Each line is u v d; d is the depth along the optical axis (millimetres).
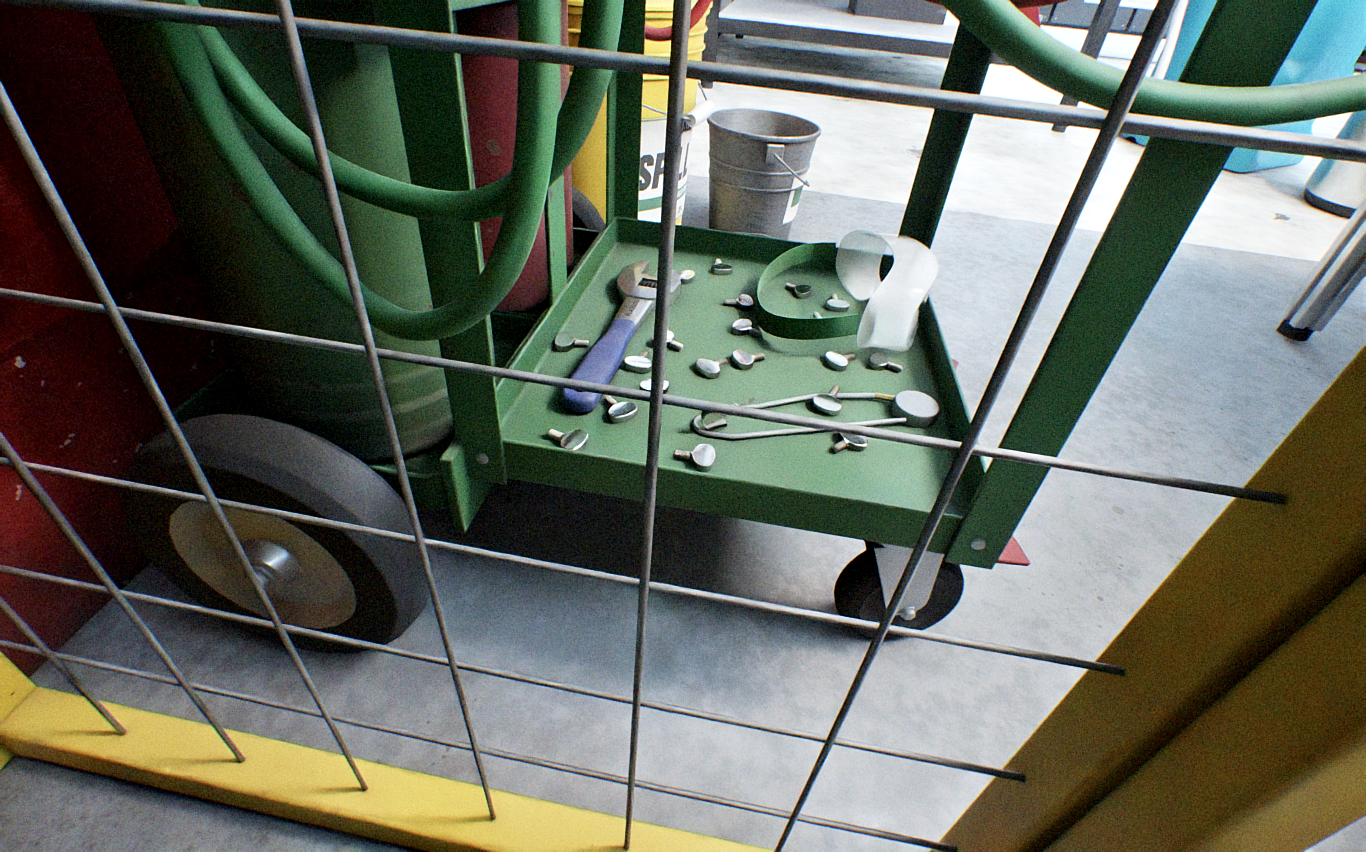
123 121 438
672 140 120
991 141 1941
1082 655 512
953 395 493
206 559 419
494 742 425
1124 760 193
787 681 476
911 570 179
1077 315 286
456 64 268
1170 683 176
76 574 456
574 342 541
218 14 124
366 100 320
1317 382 902
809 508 388
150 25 281
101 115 423
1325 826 148
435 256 324
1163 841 173
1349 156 107
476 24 468
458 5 318
